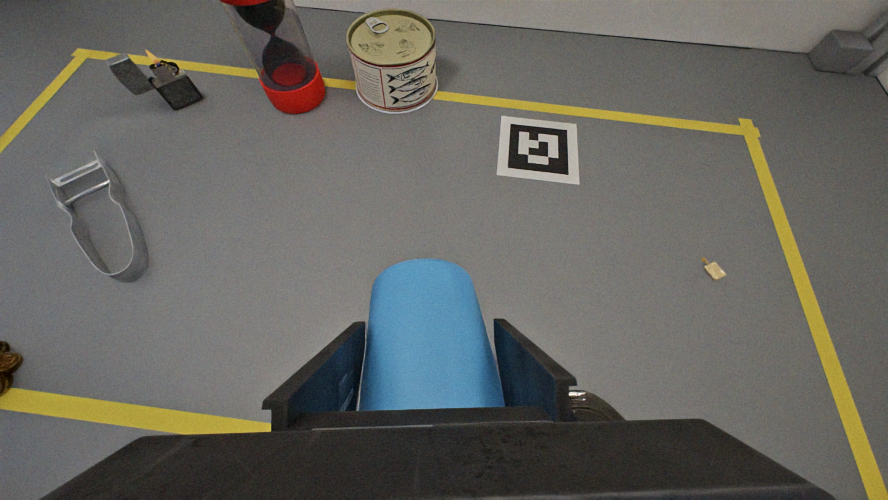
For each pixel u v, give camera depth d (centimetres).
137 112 43.1
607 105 45.2
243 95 44.8
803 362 31.1
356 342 12.8
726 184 39.8
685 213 37.9
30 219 36.2
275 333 31.4
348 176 39.4
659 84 47.1
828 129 43.9
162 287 33.2
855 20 46.3
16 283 33.1
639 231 36.8
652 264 35.1
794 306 33.4
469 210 37.6
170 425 28.0
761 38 49.5
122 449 5.3
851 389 30.2
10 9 51.9
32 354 30.3
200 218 36.6
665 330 32.2
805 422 28.9
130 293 32.8
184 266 34.1
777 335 32.1
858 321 32.9
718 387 30.0
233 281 33.5
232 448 5.3
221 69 46.9
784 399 29.7
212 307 32.4
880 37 45.1
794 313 33.1
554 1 48.6
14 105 43.3
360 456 5.0
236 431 27.9
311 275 34.0
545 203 38.2
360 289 33.4
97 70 46.4
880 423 29.0
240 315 32.1
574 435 5.5
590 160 41.0
